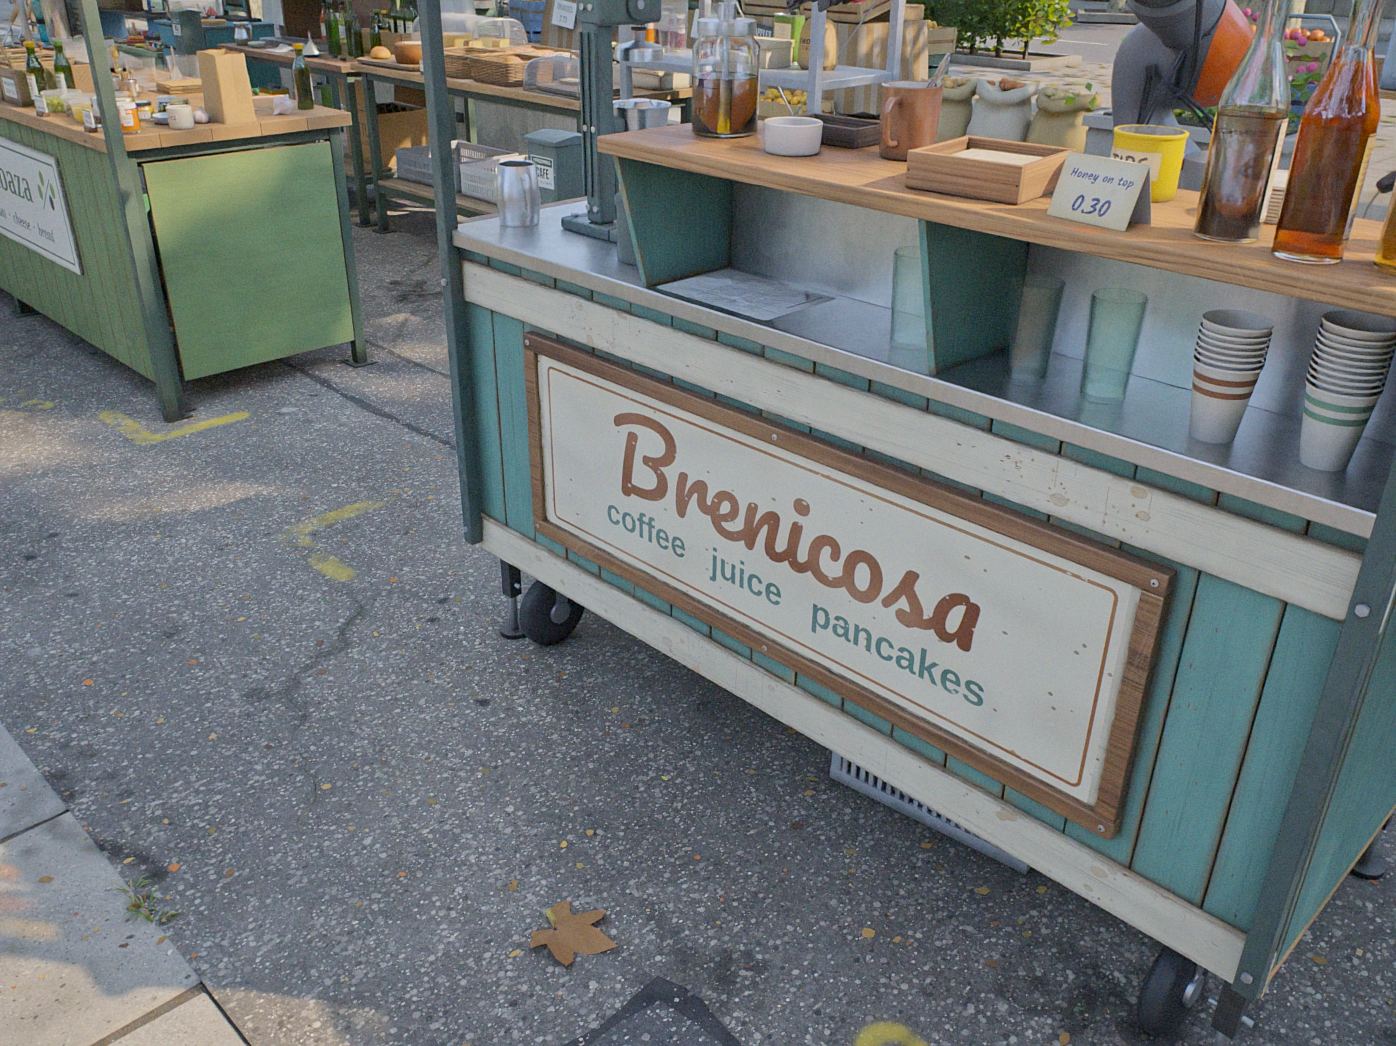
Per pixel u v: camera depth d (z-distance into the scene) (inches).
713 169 63.69
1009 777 66.40
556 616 102.60
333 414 151.47
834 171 60.73
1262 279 45.31
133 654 102.46
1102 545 58.11
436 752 91.06
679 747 91.97
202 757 90.19
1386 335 48.14
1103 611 59.02
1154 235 49.31
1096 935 75.49
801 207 74.20
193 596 111.17
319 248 157.13
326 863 80.35
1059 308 63.78
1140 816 62.04
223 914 76.18
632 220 72.51
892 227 69.80
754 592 77.54
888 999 70.84
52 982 71.29
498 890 78.33
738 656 81.32
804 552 72.98
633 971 72.48
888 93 62.28
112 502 128.43
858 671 72.91
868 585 69.98
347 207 158.68
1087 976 72.56
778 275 77.36
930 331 59.99
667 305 73.83
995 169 54.00
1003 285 63.27
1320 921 76.78
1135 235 49.27
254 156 146.96
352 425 148.33
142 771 88.65
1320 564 50.68
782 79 159.11
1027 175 53.83
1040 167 54.65
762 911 76.97
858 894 78.40
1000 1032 68.85
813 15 152.17
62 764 89.26
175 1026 68.66
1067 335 63.95
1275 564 52.09
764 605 77.24
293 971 72.17
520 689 98.55
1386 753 62.02
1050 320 64.38
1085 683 61.16
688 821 84.50
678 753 91.31
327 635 105.50
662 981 71.79
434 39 82.06
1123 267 60.49
